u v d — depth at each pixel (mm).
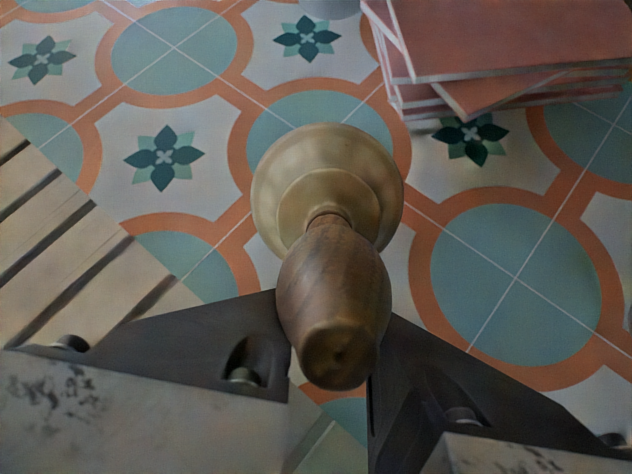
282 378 64
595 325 301
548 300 310
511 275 318
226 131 380
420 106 367
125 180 358
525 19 363
